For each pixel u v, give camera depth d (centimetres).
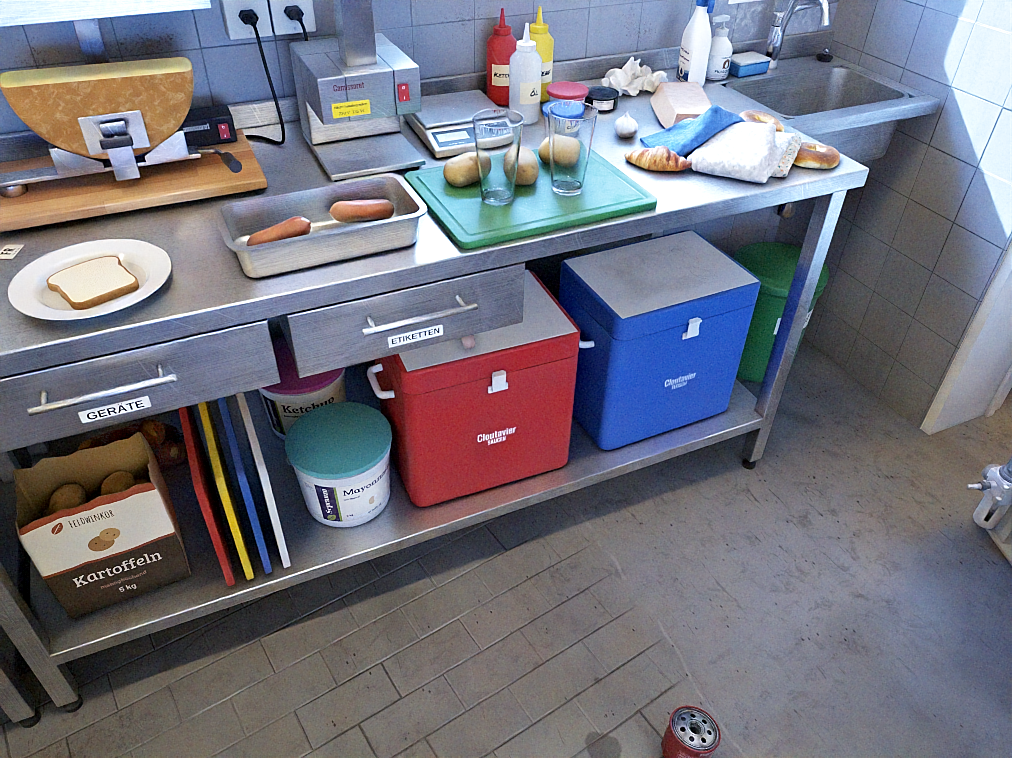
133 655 170.7
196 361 121.4
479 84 186.4
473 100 172.9
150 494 145.3
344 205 131.4
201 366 122.3
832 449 224.8
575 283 182.0
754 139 153.4
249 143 163.6
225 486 143.3
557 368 167.6
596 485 212.2
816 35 220.2
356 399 207.5
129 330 113.1
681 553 195.0
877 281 232.1
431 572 189.2
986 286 200.4
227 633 175.4
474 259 131.4
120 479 149.8
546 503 206.9
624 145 166.4
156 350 117.4
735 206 149.8
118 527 145.9
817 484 214.0
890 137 204.7
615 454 193.3
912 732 160.6
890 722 162.1
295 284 122.0
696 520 203.3
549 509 205.3
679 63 195.6
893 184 218.4
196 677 167.1
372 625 177.6
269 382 129.4
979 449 226.0
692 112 170.9
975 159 194.5
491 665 170.5
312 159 158.0
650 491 210.9
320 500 167.7
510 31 174.2
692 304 174.5
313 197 134.1
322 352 130.3
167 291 119.8
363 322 130.2
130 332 113.3
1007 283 197.1
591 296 176.5
